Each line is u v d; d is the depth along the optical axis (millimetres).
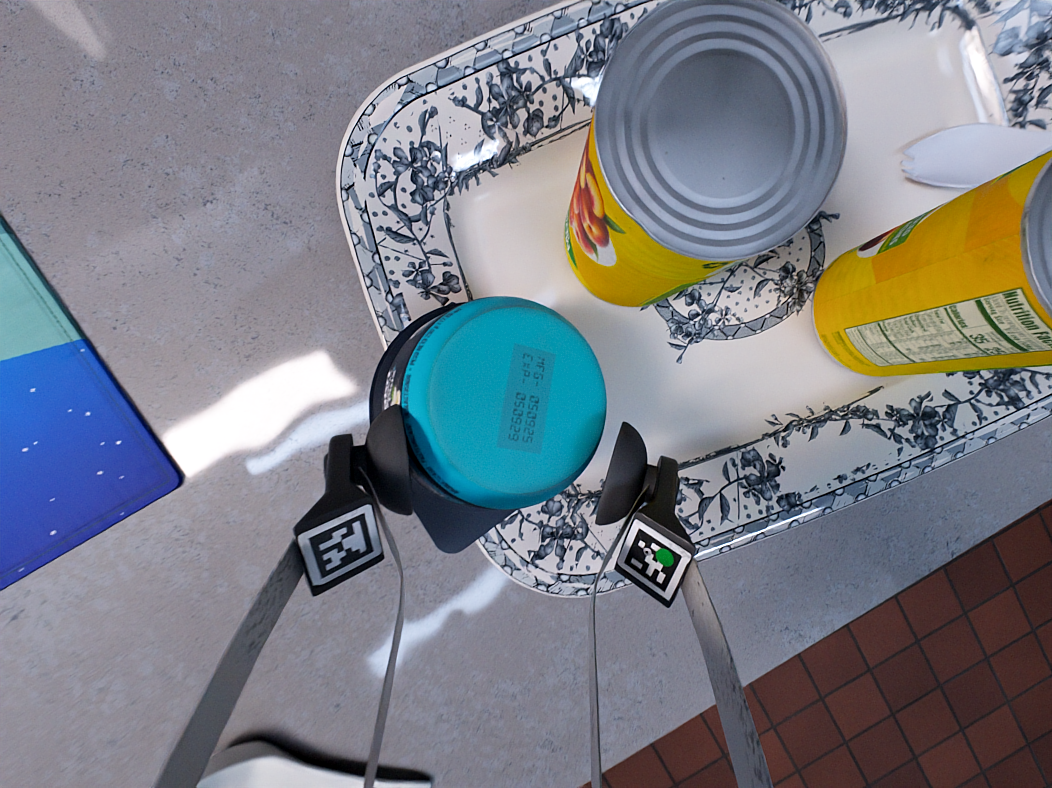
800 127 116
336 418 218
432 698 233
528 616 234
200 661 223
